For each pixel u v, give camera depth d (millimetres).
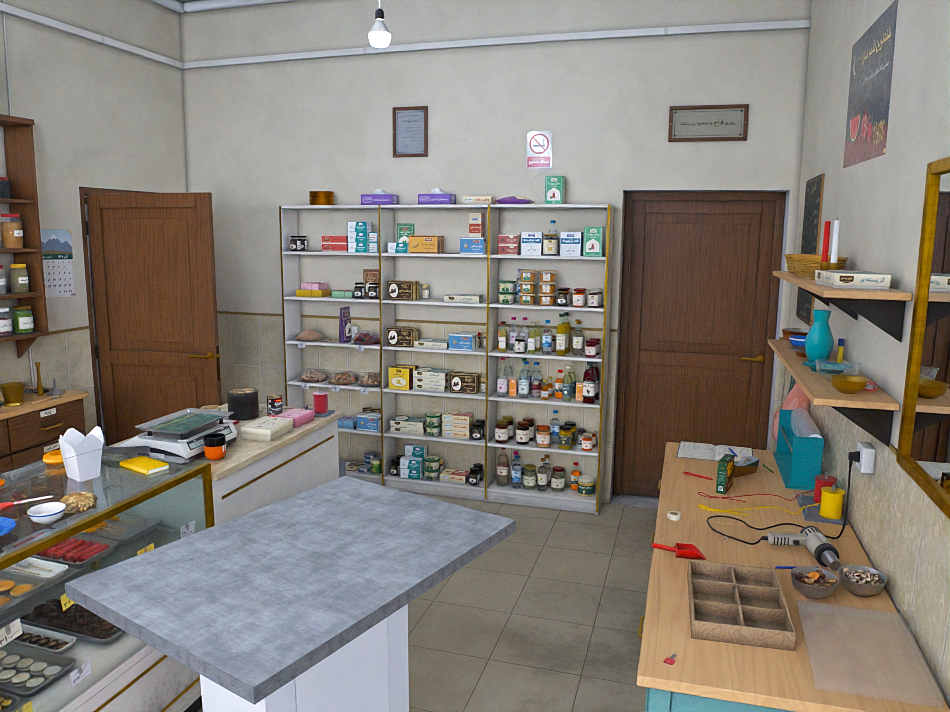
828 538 2378
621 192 4498
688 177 4369
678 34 4242
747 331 4621
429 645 3133
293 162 5112
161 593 1770
